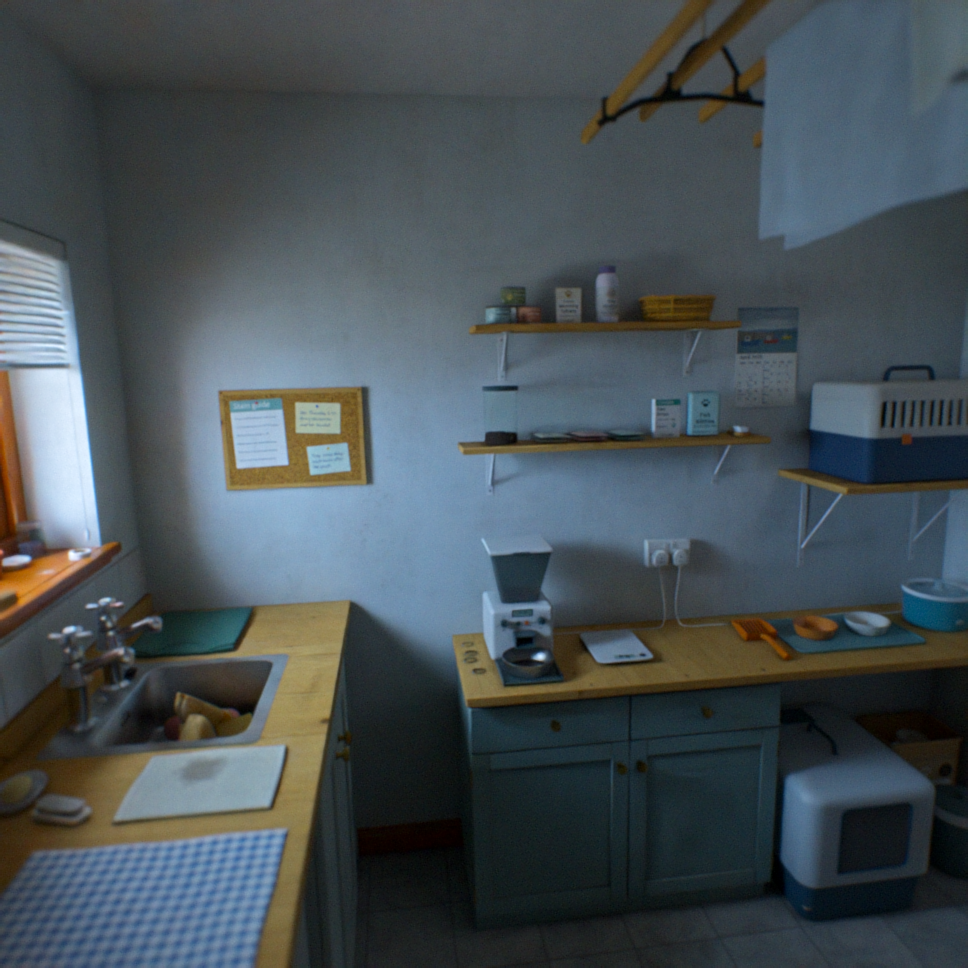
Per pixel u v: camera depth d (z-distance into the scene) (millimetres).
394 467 2163
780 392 2281
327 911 1345
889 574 2446
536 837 1969
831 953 1912
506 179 2068
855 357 2299
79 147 1798
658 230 2150
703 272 2189
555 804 1960
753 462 2313
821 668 1962
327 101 1972
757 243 2196
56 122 1675
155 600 2136
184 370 2039
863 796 1947
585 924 2035
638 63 1049
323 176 2003
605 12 1546
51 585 1501
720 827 2041
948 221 2265
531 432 2201
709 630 2255
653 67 1014
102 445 1868
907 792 1962
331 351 2084
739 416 2280
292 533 2156
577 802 1967
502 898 1984
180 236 1980
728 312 2220
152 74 1814
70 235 1728
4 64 1450
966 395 1999
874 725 2487
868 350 2301
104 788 1236
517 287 2008
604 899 2023
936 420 1999
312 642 1874
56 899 975
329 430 2102
